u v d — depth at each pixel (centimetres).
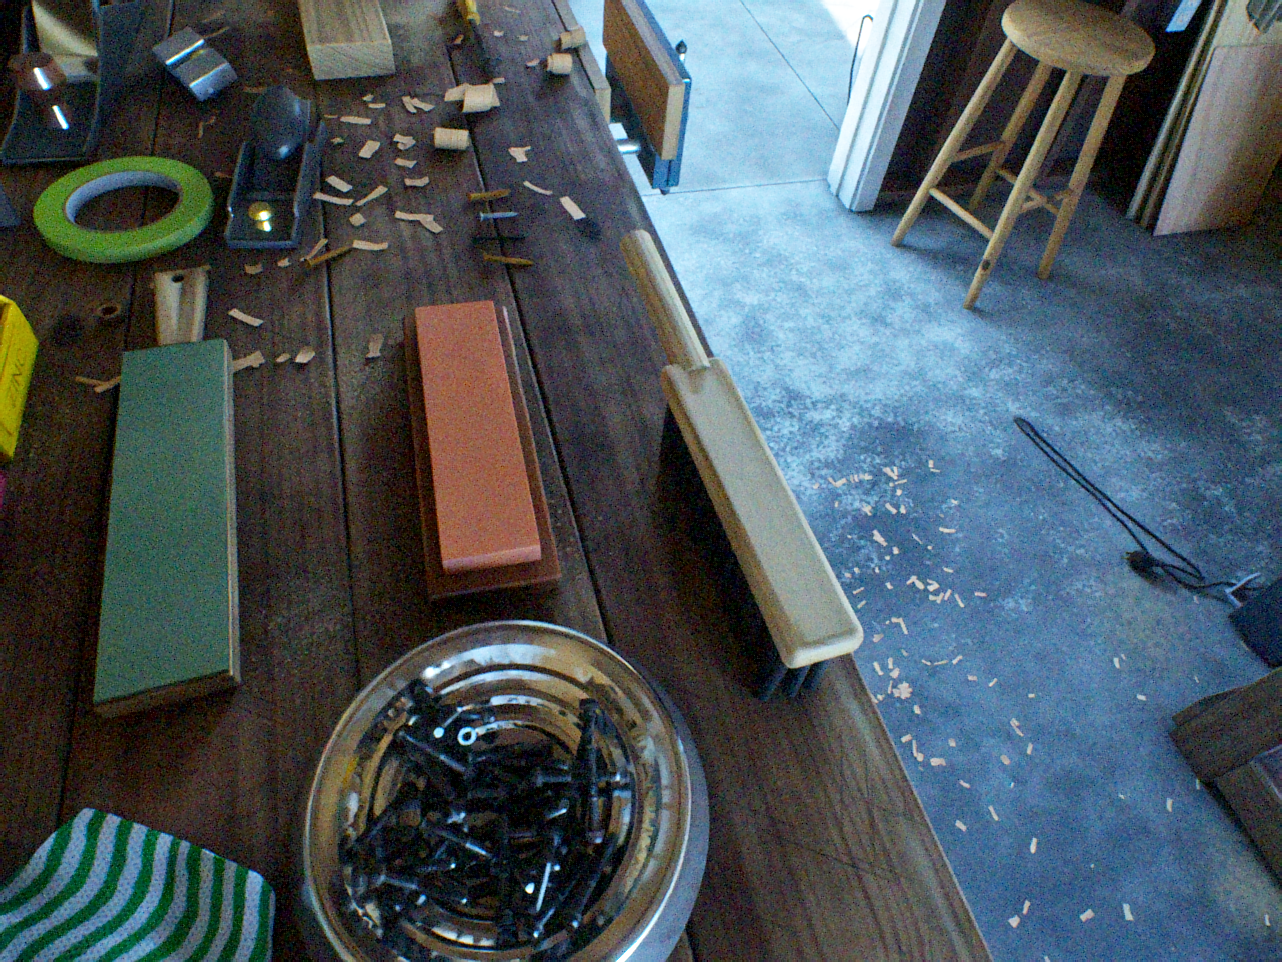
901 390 189.3
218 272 58.7
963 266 221.5
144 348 53.6
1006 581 159.1
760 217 226.5
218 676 39.2
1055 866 127.1
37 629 41.2
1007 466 177.8
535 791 38.0
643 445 52.5
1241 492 179.8
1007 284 218.4
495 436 47.9
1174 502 176.1
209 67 71.1
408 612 43.7
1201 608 159.7
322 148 68.9
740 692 42.8
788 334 197.5
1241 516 175.5
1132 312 216.1
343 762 35.9
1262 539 172.1
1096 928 122.1
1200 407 195.7
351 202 64.9
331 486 48.3
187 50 72.9
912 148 235.3
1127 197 251.9
